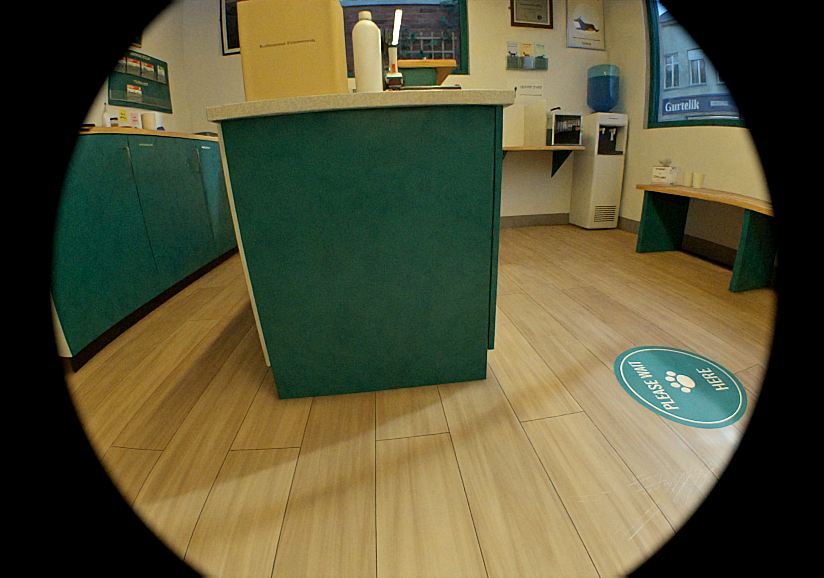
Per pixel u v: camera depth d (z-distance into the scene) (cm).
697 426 67.7
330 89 67.4
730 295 134.2
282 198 70.9
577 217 285.3
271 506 57.8
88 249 105.3
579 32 244.6
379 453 70.4
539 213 296.6
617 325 117.8
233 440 73.9
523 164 280.0
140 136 136.8
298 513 56.7
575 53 251.9
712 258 185.4
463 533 52.4
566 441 70.0
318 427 78.3
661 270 171.4
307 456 69.8
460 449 70.4
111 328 121.1
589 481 59.6
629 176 257.2
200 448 71.0
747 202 122.9
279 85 66.5
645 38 211.0
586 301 139.5
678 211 196.9
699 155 186.4
